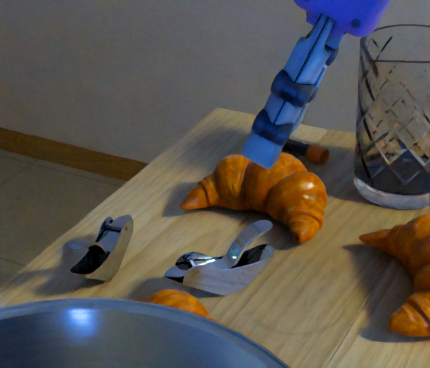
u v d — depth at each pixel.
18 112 2.710
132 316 0.442
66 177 2.643
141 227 0.795
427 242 0.674
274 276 0.723
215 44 2.245
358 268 0.729
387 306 0.683
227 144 0.932
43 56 2.552
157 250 0.761
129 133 2.527
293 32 2.121
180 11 2.251
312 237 0.755
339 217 0.799
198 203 0.800
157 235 0.782
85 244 0.682
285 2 2.094
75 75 2.526
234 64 2.245
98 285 0.719
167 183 0.863
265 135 0.451
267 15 2.134
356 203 0.819
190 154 0.915
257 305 0.690
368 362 0.628
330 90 2.144
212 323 0.428
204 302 0.695
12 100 2.699
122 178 2.614
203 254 0.699
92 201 2.515
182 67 2.329
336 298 0.694
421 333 0.637
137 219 0.807
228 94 2.297
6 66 2.644
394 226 0.730
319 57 0.425
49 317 0.445
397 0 1.957
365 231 0.777
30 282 0.726
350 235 0.772
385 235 0.730
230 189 0.791
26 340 0.446
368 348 0.641
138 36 2.352
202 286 0.688
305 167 0.883
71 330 0.448
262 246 0.717
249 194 0.786
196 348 0.432
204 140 0.942
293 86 0.431
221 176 0.796
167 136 2.463
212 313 0.683
